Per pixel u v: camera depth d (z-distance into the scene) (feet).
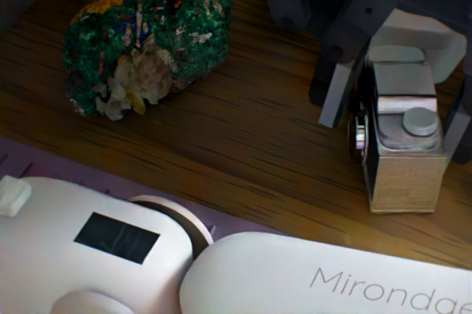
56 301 1.180
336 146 1.508
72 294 1.165
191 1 1.492
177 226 1.223
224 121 1.532
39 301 1.193
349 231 1.412
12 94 1.552
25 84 1.566
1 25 1.852
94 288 1.167
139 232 1.201
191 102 1.554
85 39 1.511
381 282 1.106
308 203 1.440
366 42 1.398
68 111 1.535
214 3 1.502
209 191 1.448
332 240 1.402
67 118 1.526
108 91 1.486
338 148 1.506
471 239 1.411
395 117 1.389
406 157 1.371
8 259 1.189
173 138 1.508
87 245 1.188
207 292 1.135
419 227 1.421
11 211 1.203
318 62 1.408
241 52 1.625
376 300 1.091
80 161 1.475
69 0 1.688
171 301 1.188
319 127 1.531
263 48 1.632
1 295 1.211
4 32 1.638
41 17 1.661
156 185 1.452
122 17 1.500
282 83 1.585
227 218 1.406
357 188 1.460
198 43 1.488
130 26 1.498
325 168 1.481
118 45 1.485
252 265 1.144
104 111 1.491
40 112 1.531
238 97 1.564
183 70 1.507
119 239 1.194
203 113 1.541
